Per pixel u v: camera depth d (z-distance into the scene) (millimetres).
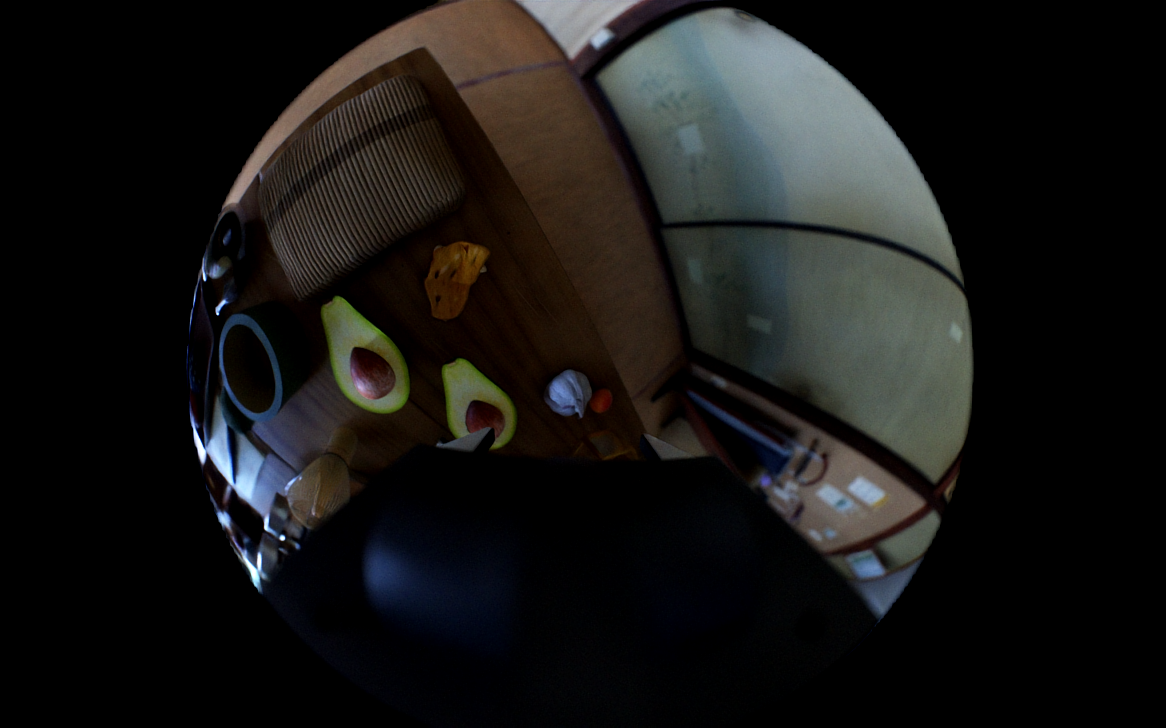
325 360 137
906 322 265
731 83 284
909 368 291
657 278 1162
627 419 353
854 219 305
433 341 186
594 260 963
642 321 1224
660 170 775
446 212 144
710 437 1147
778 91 204
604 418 327
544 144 662
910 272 192
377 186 92
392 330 164
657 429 1714
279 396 87
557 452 309
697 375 1591
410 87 64
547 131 639
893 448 404
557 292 225
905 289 232
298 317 111
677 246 997
